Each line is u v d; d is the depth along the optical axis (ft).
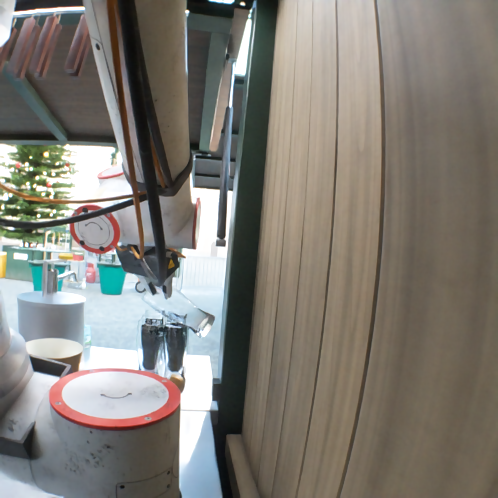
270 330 1.709
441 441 0.227
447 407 0.231
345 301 0.903
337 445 0.816
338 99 1.048
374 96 0.792
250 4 3.516
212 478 1.389
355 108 0.907
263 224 2.138
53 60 3.083
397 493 0.263
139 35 0.524
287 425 1.258
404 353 0.307
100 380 0.860
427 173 0.294
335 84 1.062
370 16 0.788
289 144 1.642
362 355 0.772
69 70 1.758
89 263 28.105
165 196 1.095
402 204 0.337
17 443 0.573
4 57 1.734
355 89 0.906
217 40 2.818
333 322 0.966
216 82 3.579
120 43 0.584
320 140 1.195
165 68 0.690
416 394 0.276
